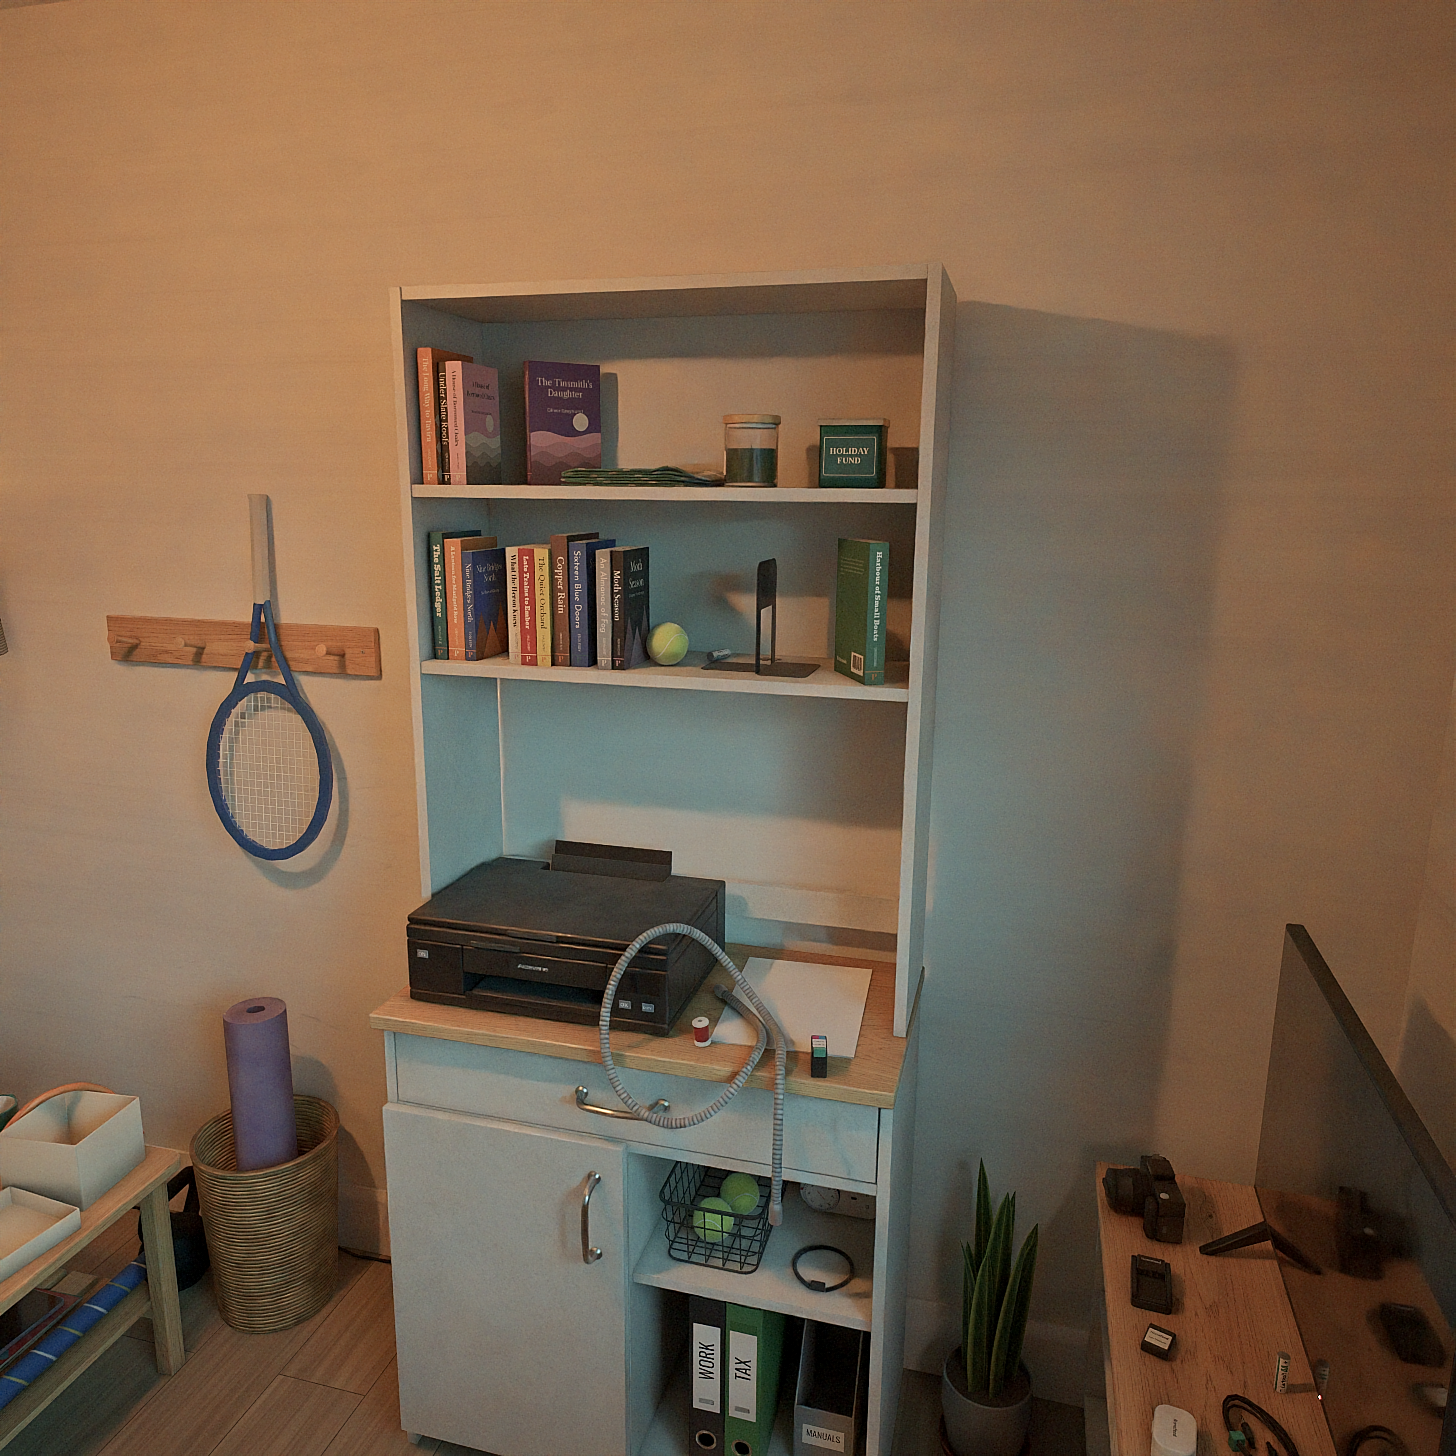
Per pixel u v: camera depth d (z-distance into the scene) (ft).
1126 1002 5.968
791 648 5.958
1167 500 5.405
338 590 6.769
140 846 7.604
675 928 5.347
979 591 5.734
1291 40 4.894
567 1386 5.729
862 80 5.392
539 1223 5.565
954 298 5.267
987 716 5.855
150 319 6.736
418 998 5.666
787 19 5.427
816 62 5.431
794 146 5.537
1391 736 5.351
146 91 6.434
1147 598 5.521
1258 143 5.004
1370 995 5.622
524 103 5.857
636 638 5.599
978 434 5.578
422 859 5.895
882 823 6.133
